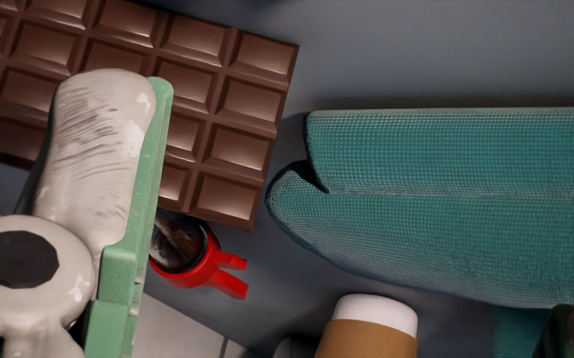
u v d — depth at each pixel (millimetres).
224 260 752
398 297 810
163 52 536
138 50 534
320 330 914
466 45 513
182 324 957
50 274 148
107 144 164
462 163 542
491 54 515
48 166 163
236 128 531
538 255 526
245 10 528
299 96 588
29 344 144
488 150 536
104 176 160
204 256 748
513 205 536
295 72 567
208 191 520
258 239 772
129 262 154
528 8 478
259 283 848
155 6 540
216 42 537
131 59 530
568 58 503
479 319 814
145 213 159
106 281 156
